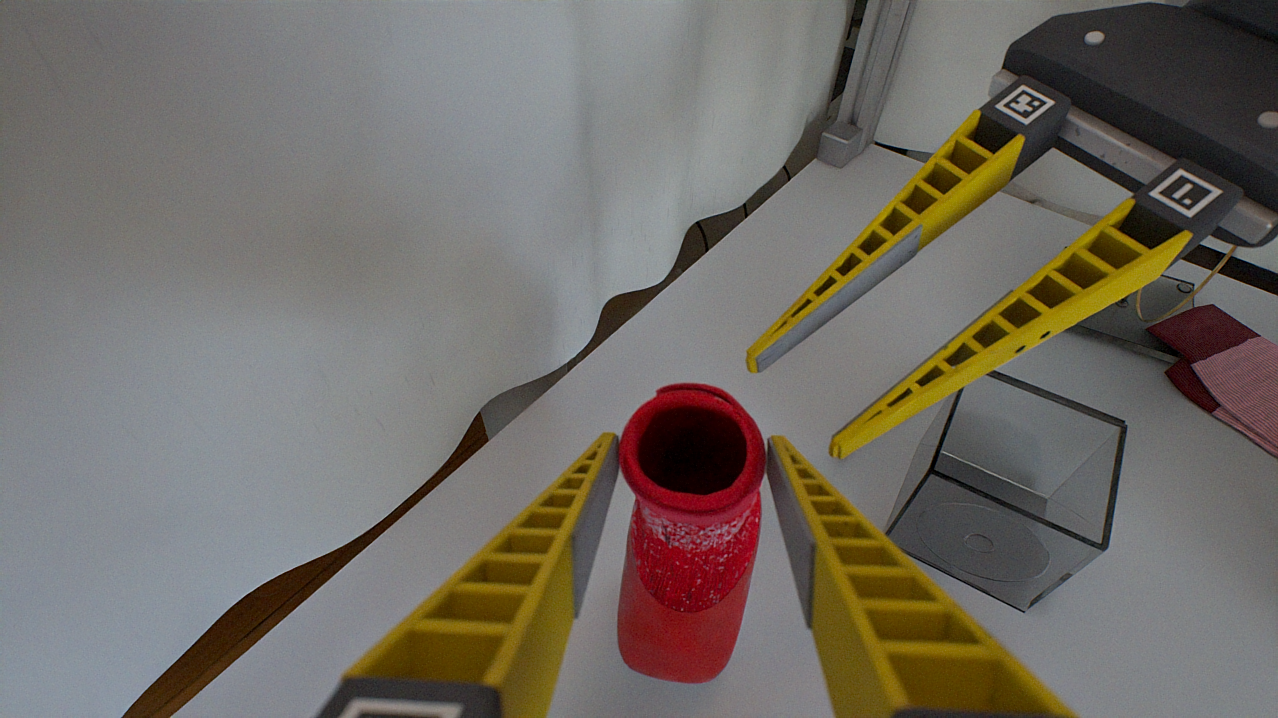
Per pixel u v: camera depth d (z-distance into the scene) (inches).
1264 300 19.06
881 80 21.76
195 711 12.05
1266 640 12.89
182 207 8.17
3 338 7.86
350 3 8.94
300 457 11.83
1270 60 8.06
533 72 11.51
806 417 16.35
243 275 9.22
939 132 23.43
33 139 6.82
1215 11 8.54
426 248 12.29
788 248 20.54
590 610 13.25
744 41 17.42
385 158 10.51
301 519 12.87
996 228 21.20
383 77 9.91
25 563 9.36
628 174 16.19
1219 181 7.85
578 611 5.10
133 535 10.69
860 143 23.52
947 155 9.23
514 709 3.40
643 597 10.34
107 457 9.66
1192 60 8.34
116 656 11.39
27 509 9.10
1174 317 17.81
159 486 10.54
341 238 10.14
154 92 7.33
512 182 12.69
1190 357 16.82
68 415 8.92
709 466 11.27
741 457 9.40
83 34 6.64
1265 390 16.61
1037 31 9.27
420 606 3.88
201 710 12.06
